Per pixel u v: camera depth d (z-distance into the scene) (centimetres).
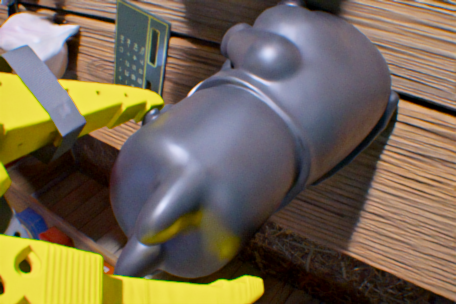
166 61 28.3
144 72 30.0
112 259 159.0
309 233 28.7
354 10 19.0
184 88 28.7
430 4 16.7
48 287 7.1
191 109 12.9
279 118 14.2
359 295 162.6
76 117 10.9
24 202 195.2
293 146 14.2
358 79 16.1
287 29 16.0
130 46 29.5
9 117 9.5
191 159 11.4
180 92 29.1
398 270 25.5
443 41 17.1
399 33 18.2
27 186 221.4
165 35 26.9
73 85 11.5
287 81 14.8
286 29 16.0
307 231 28.7
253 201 12.2
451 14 16.3
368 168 23.1
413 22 17.5
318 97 14.8
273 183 13.0
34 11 35.2
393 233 24.3
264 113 13.7
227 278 185.1
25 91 10.2
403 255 24.6
